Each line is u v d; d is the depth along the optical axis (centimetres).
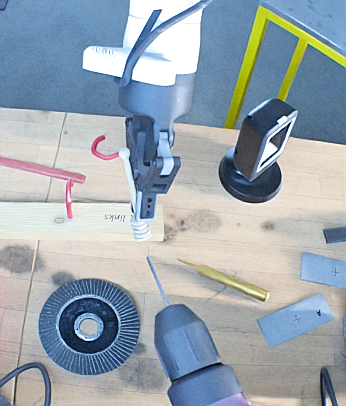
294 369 57.4
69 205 60.3
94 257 62.7
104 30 217.1
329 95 209.8
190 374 34.2
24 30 213.6
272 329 59.6
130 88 46.4
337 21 95.7
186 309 37.5
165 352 35.8
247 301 61.6
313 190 71.4
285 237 66.8
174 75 41.4
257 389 55.8
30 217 62.5
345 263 65.3
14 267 60.9
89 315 58.3
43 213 63.0
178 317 36.5
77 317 58.1
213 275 61.7
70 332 57.0
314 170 73.3
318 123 200.0
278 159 73.6
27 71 199.8
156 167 46.4
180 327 35.8
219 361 35.7
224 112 197.3
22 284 59.8
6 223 61.7
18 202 65.7
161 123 47.2
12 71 199.2
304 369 57.4
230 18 230.6
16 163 67.9
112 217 63.6
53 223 62.4
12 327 56.8
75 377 54.6
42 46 208.5
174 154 72.2
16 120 72.8
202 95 200.9
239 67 212.2
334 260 65.4
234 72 210.2
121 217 63.7
